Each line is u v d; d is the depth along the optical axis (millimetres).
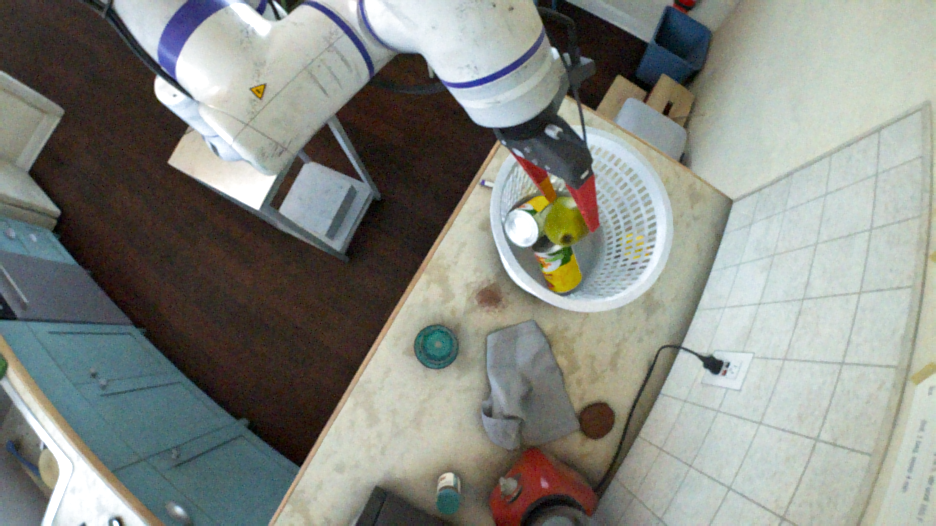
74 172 1860
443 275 811
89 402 921
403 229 1768
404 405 758
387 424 750
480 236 828
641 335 783
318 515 705
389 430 747
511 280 809
